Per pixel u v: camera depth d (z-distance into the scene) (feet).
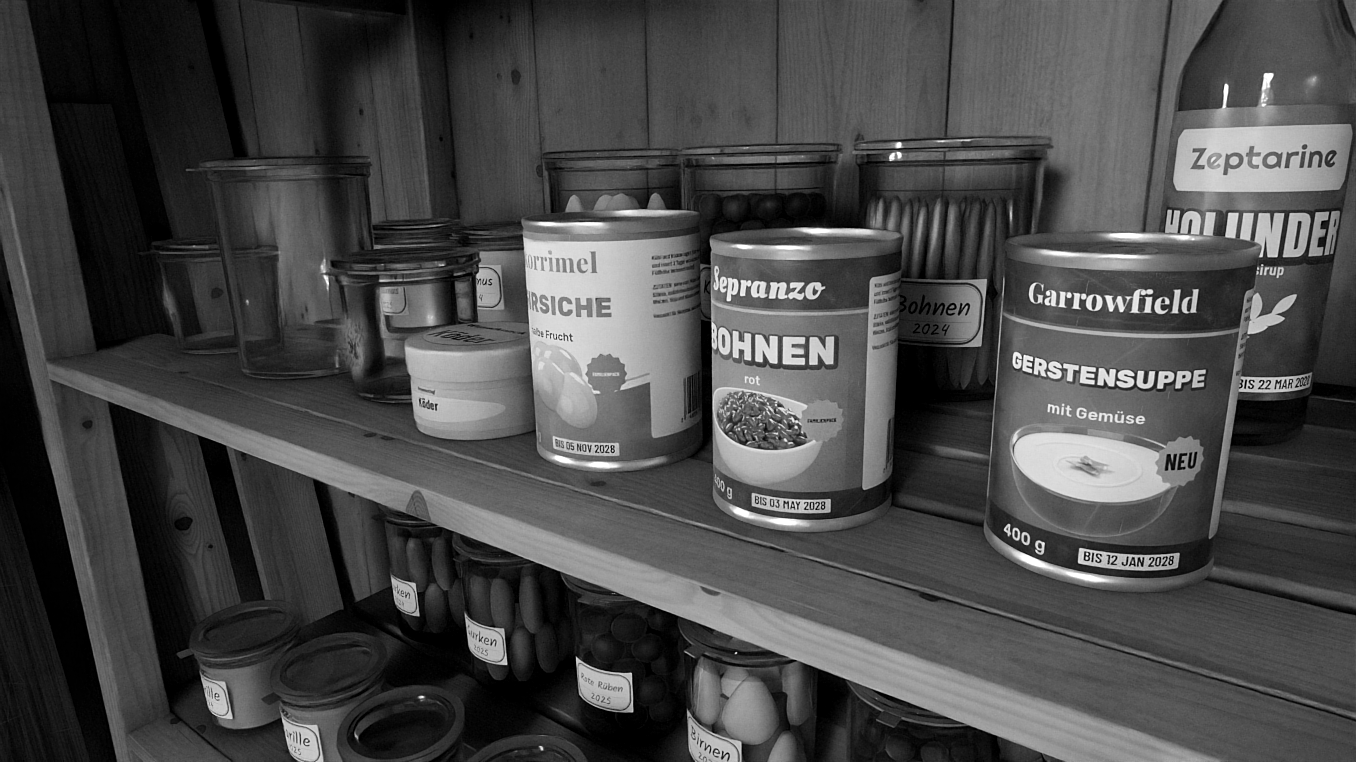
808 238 1.105
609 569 1.039
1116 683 0.759
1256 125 1.220
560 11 2.666
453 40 2.989
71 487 2.283
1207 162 1.274
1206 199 1.283
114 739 2.550
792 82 2.239
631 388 1.271
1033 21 1.858
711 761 2.079
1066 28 1.822
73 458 2.275
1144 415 0.863
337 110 3.501
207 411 1.687
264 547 3.912
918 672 0.805
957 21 1.954
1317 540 1.018
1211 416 0.870
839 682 2.569
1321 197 1.227
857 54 2.116
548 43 2.724
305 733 2.205
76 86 3.601
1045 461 0.926
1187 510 0.891
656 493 1.215
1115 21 1.765
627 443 1.292
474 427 1.454
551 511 1.162
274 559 3.944
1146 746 0.689
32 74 2.090
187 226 3.723
